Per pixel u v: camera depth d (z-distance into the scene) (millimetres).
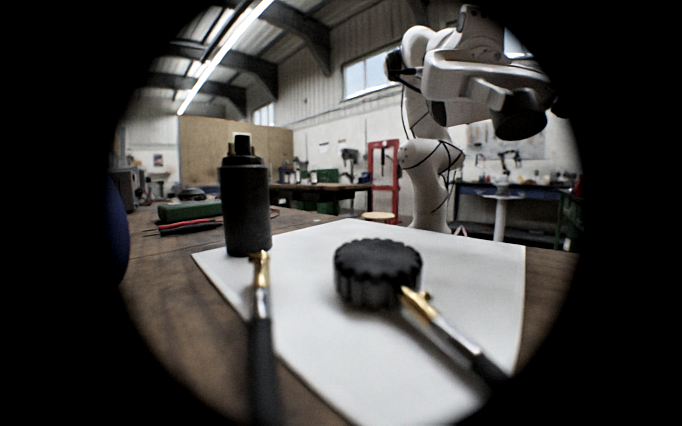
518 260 217
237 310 145
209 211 509
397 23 4029
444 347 100
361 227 387
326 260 236
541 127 188
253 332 94
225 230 245
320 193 2378
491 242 284
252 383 70
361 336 121
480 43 250
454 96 218
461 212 3737
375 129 4746
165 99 8702
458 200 3749
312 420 73
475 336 114
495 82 208
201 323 130
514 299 146
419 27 524
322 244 292
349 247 182
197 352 105
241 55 6102
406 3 3790
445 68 201
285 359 103
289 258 243
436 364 97
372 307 143
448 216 3904
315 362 102
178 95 8682
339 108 5332
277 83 7166
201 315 139
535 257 227
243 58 6165
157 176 8900
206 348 109
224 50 4683
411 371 94
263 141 6131
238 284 182
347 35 4930
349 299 155
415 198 726
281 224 432
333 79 5414
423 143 641
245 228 240
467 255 241
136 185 697
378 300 141
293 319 136
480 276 188
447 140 681
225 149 5364
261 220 250
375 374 94
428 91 222
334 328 128
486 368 77
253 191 239
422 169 654
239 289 173
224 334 122
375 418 72
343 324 132
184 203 475
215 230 385
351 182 5111
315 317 139
